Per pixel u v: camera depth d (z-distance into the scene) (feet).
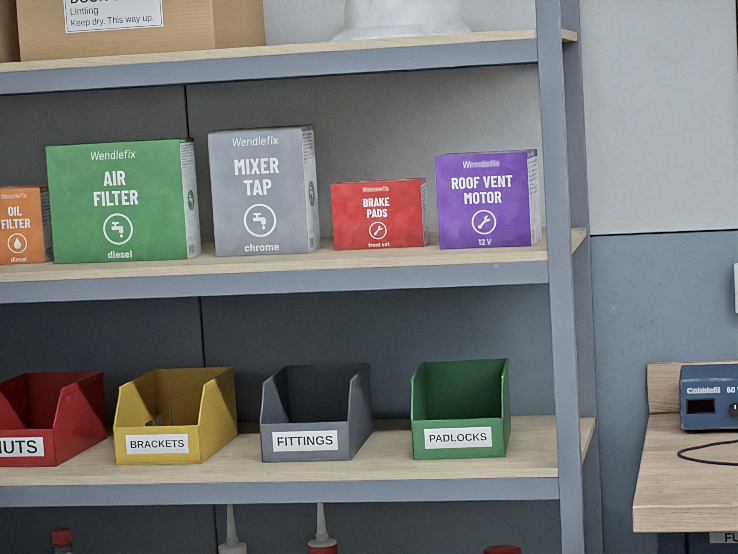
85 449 10.304
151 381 10.471
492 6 10.371
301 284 9.249
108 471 9.684
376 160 10.602
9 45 9.865
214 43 9.393
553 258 8.982
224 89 10.726
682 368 10.054
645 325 10.414
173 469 9.635
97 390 10.514
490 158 9.295
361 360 10.757
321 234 10.716
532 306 10.526
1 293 9.564
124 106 10.855
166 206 9.708
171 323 10.956
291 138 9.601
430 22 9.423
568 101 10.224
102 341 11.053
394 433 10.271
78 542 11.234
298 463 9.598
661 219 10.328
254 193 9.674
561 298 8.997
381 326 10.711
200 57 9.219
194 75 9.229
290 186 9.632
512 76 10.395
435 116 10.506
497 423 9.424
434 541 10.800
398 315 10.683
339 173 10.653
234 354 10.903
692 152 10.252
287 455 9.640
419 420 9.832
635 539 10.568
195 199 9.863
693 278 10.332
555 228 8.963
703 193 10.266
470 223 9.359
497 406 10.185
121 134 10.879
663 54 10.220
